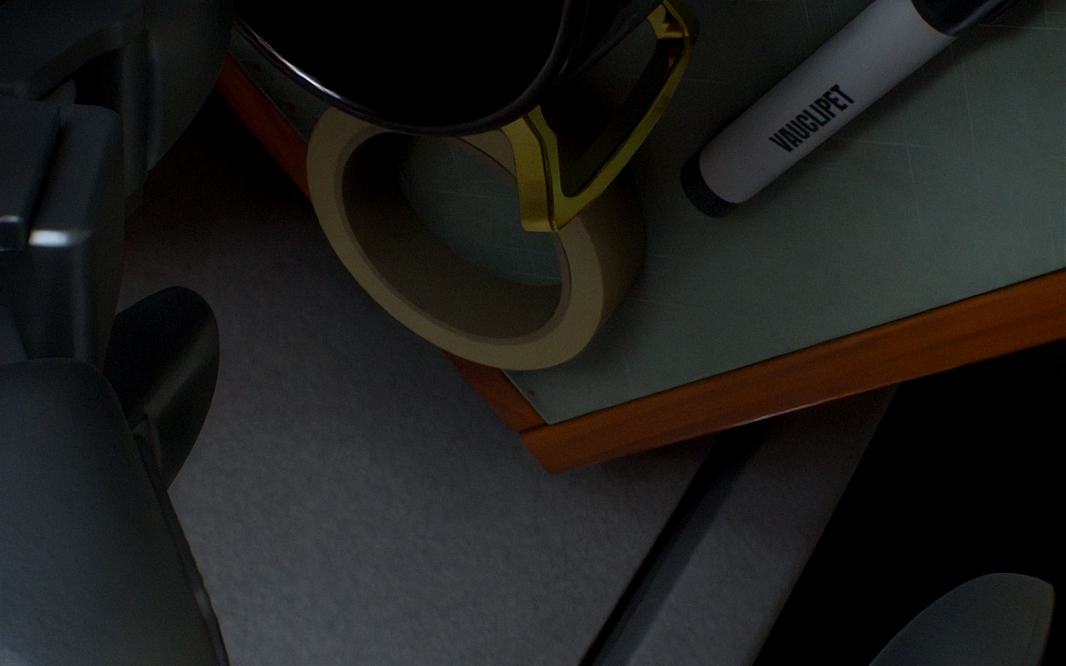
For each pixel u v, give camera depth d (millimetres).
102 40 158
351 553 502
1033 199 337
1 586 97
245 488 484
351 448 512
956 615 153
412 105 274
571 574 558
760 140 345
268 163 517
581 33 233
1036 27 308
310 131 454
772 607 617
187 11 172
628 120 306
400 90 280
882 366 397
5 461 104
